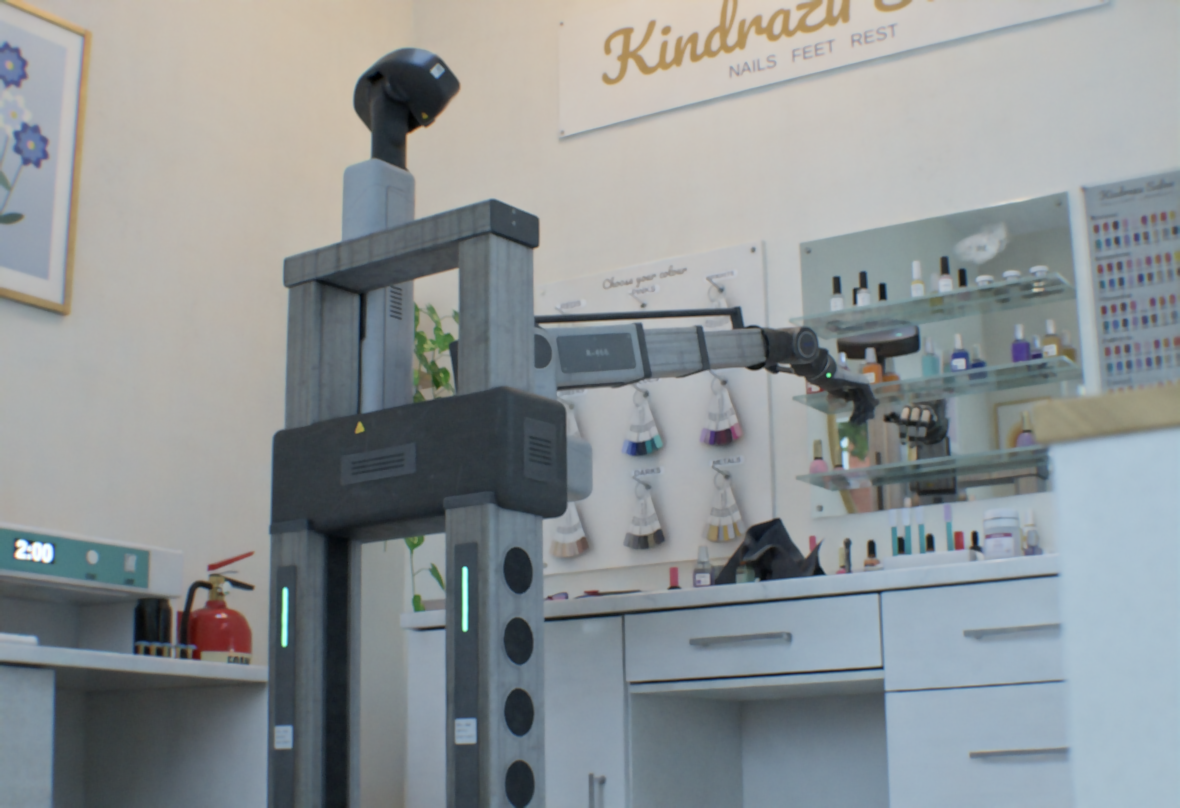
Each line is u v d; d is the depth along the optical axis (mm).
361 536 2519
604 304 3721
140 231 3350
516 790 2227
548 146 3909
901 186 3394
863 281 3336
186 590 3335
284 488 2525
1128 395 899
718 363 2927
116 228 3295
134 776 2930
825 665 2809
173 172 3448
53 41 3188
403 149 2773
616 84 3822
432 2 4194
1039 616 2622
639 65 3796
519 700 2259
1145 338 3060
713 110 3675
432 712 3237
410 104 2793
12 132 3078
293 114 3792
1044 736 2583
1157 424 887
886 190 3411
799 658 2837
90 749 3004
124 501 3227
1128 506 894
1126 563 890
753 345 2986
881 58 3468
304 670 2427
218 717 2840
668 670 2971
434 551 3886
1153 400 890
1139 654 877
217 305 3513
